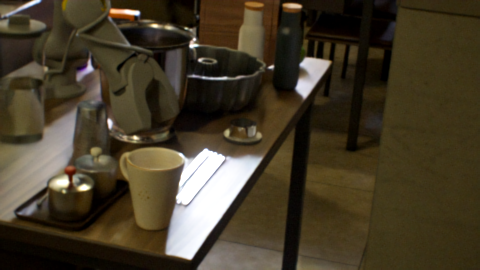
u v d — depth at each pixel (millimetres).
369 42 3670
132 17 2188
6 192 1543
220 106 1957
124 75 1579
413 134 1533
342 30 3854
